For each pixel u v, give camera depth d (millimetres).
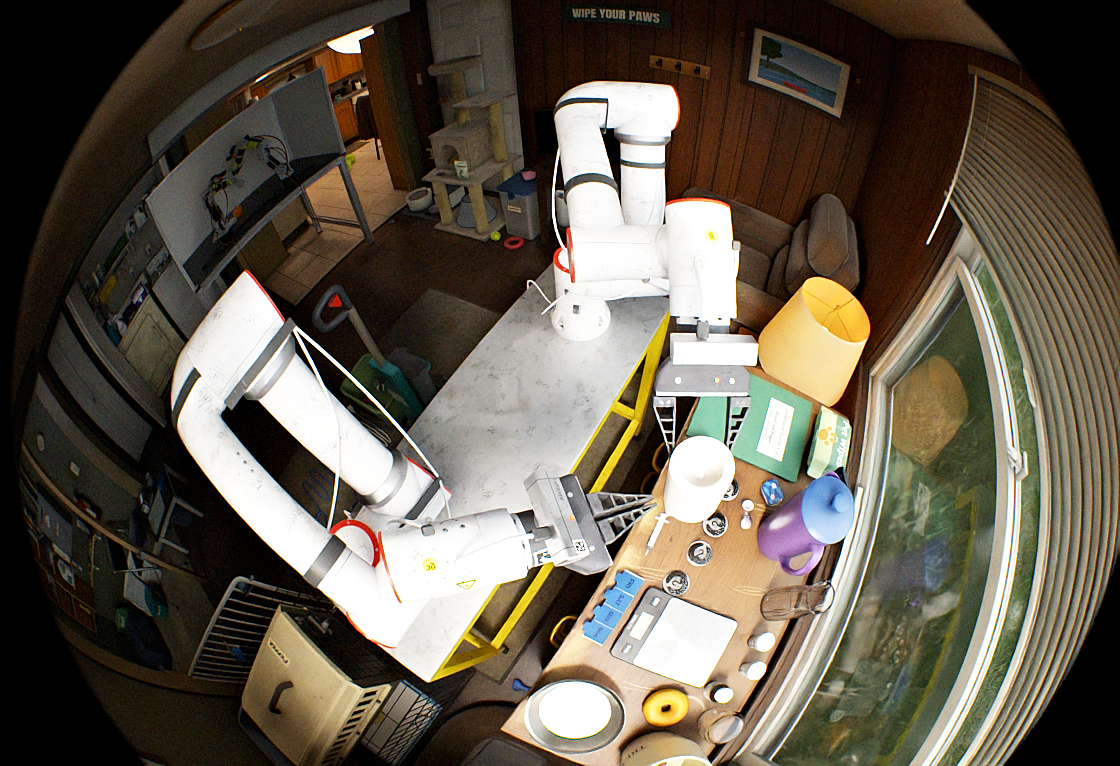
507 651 1333
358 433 538
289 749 387
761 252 1896
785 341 967
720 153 1733
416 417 1562
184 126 523
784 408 940
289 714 459
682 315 433
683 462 491
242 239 1505
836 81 931
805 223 1505
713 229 394
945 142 394
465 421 913
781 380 1018
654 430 1857
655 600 725
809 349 898
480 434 896
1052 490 97
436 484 635
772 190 1745
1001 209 208
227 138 1321
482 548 334
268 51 663
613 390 946
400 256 2553
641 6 1071
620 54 1429
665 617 705
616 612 729
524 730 590
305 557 356
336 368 2081
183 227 1398
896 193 855
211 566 1399
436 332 2168
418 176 2844
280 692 463
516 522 396
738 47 1085
